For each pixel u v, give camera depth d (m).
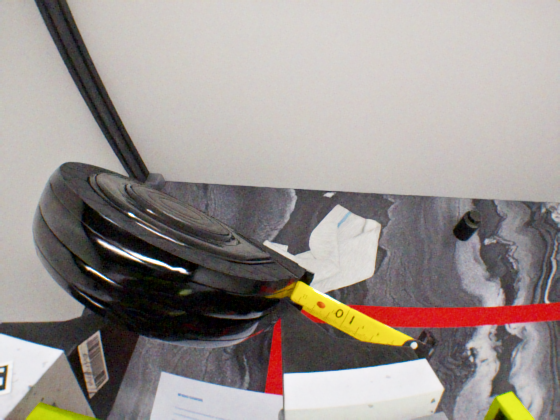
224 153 0.498
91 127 0.423
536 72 0.286
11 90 0.264
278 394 0.321
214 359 0.356
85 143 0.412
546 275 0.375
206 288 0.086
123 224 0.083
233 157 0.503
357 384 0.057
